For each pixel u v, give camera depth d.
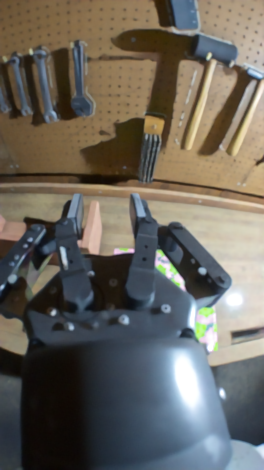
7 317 0.076
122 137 0.497
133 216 0.138
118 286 0.081
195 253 0.101
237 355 0.411
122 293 0.077
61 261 0.081
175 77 0.333
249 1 0.125
